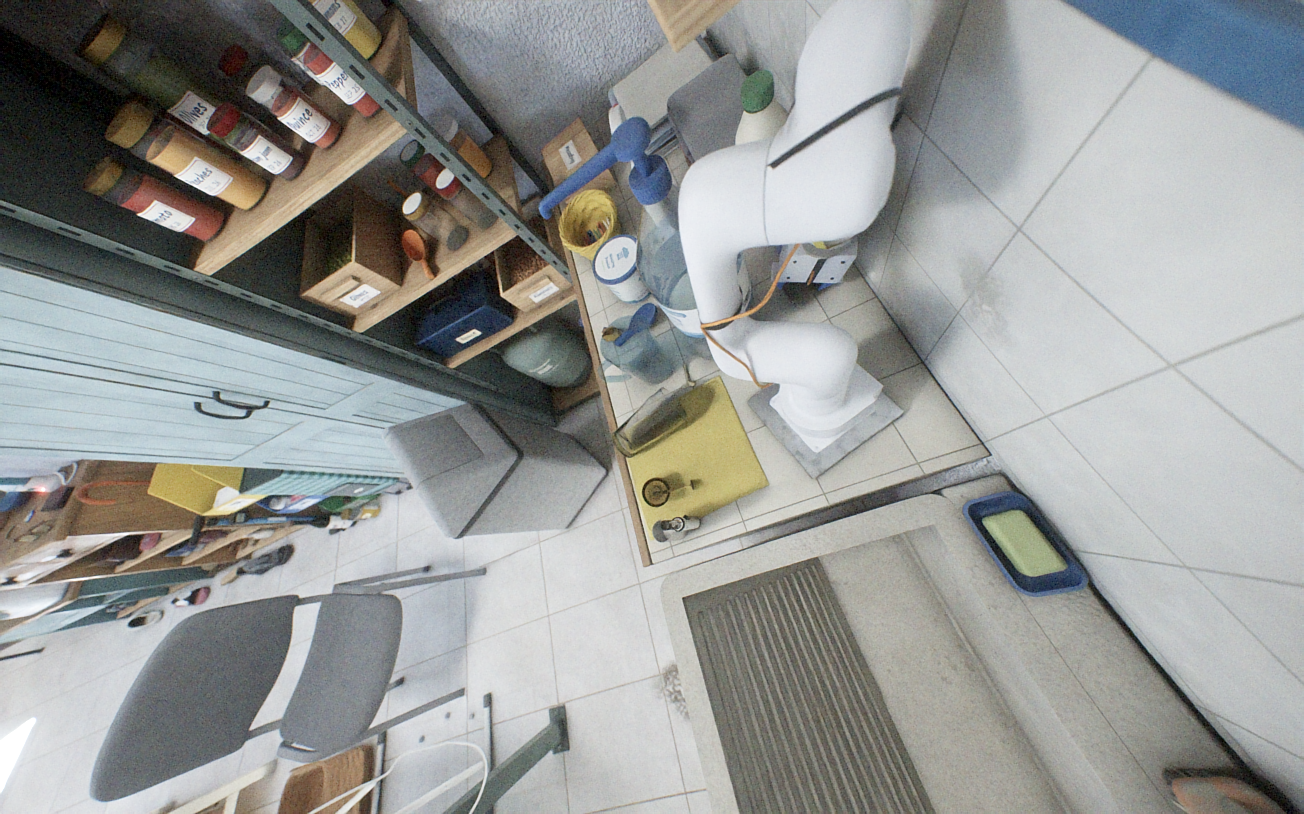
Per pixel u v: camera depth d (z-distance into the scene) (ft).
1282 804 1.391
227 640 4.811
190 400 3.656
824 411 1.828
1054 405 1.334
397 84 2.578
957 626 2.402
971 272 1.406
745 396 2.431
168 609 9.350
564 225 3.303
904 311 2.037
